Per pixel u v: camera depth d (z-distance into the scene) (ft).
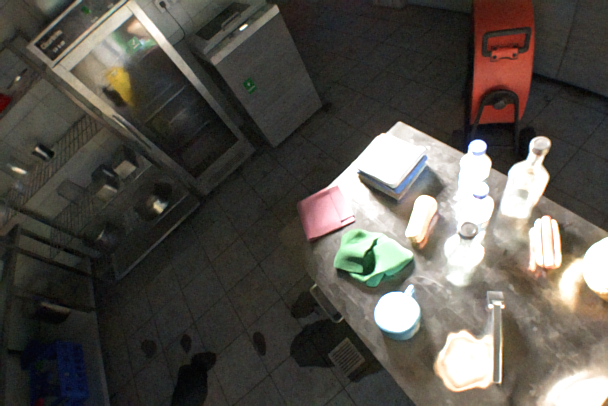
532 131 4.512
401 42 8.100
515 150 4.738
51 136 6.513
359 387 4.346
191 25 6.875
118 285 7.946
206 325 6.082
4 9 4.832
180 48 7.039
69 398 5.441
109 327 7.269
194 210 8.159
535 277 2.026
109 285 8.117
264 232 6.697
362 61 8.389
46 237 7.734
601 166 4.359
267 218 6.871
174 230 8.091
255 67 6.288
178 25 6.721
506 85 3.965
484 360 1.915
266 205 7.094
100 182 6.565
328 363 4.715
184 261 7.315
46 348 6.533
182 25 6.768
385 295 2.436
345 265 2.630
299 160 7.399
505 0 3.841
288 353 5.074
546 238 2.025
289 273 5.890
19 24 5.094
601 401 1.270
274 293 5.801
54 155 6.770
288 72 6.802
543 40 4.881
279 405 4.685
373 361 4.453
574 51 4.558
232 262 6.649
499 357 1.791
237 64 6.033
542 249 2.041
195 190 8.606
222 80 6.347
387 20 8.949
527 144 4.496
